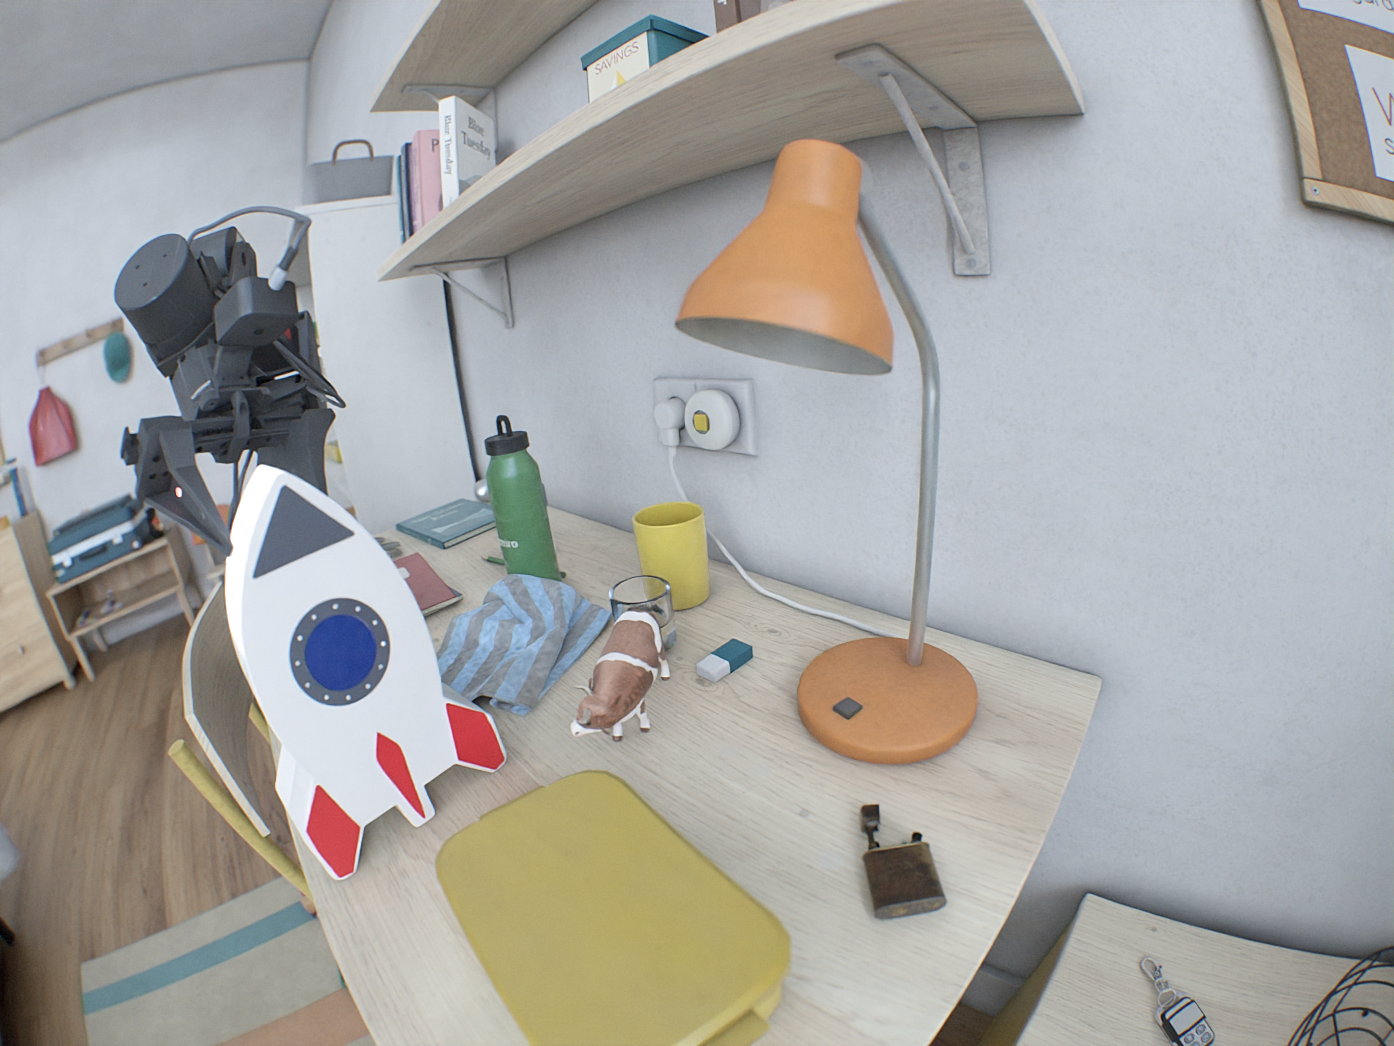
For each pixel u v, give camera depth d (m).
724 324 0.301
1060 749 0.328
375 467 0.962
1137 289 0.293
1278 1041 0.151
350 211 0.795
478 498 0.994
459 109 0.551
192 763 0.296
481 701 0.443
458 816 0.320
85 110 0.858
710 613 0.565
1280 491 0.256
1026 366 0.372
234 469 0.306
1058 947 0.422
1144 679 0.366
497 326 0.907
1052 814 0.279
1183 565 0.325
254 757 1.180
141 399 1.755
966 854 0.267
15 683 0.990
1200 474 0.300
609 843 0.240
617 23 0.501
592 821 0.254
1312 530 0.241
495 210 0.507
